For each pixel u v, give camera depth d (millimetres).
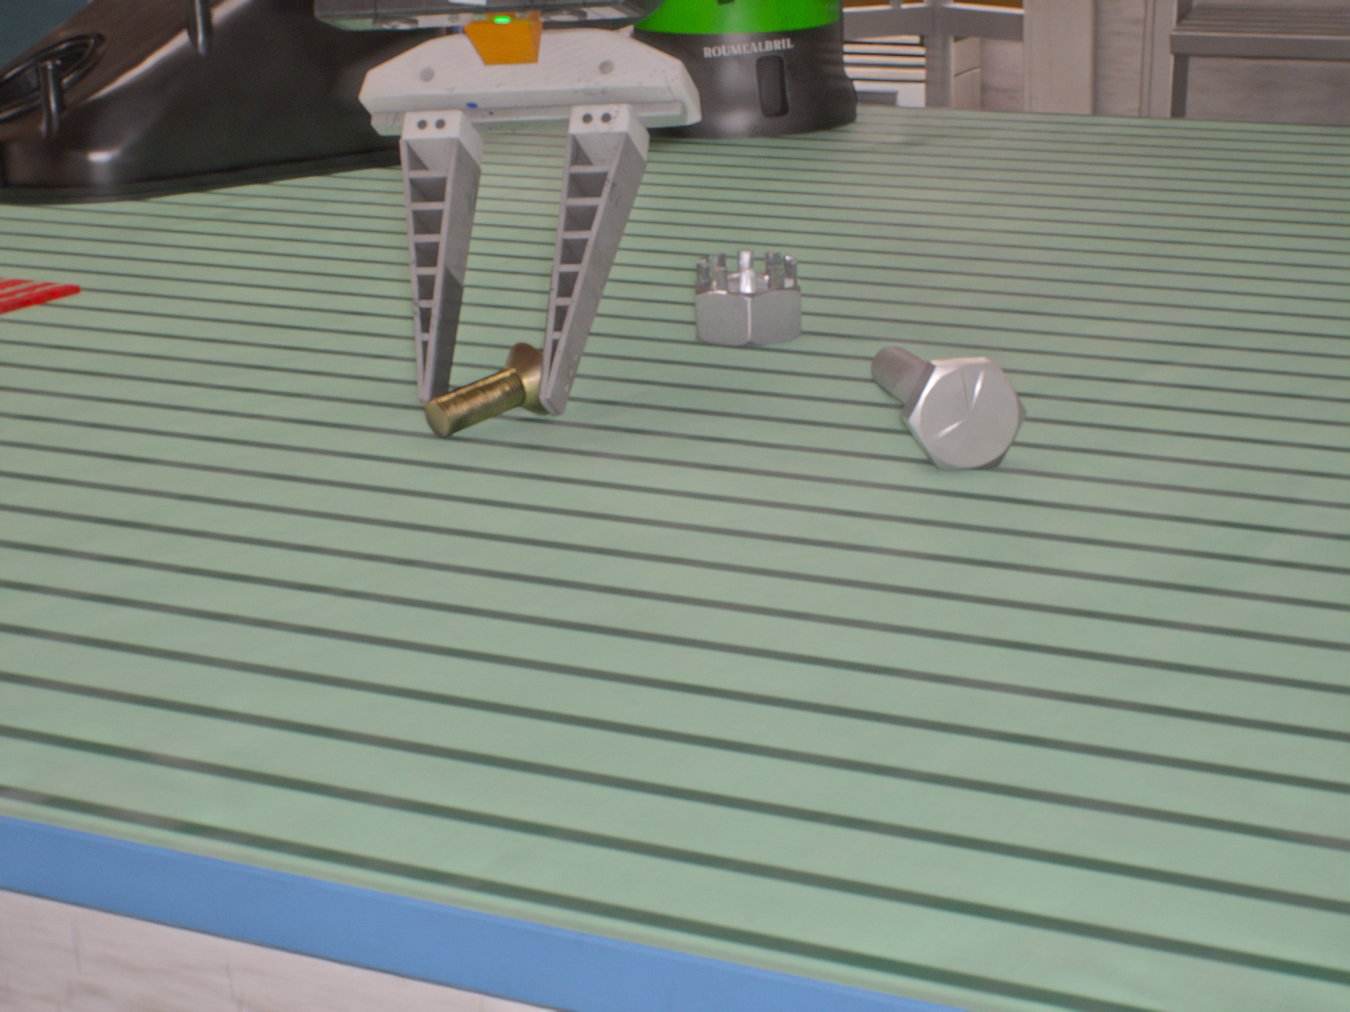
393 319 1273
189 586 897
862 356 1174
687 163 1666
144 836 699
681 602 865
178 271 1398
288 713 781
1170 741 739
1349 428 1038
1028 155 1655
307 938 677
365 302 1311
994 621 838
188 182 1617
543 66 1091
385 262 1403
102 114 1603
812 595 867
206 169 1634
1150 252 1365
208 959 709
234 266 1405
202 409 1122
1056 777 717
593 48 1087
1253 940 622
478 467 1024
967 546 911
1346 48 2334
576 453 1039
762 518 950
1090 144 1686
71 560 928
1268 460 999
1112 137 1709
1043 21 2592
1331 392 1090
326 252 1433
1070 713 761
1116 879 656
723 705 776
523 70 1093
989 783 715
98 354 1224
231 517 971
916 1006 600
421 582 893
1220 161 1613
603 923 641
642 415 1090
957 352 1175
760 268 1358
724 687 790
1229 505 947
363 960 671
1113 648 811
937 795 708
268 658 827
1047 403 1088
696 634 835
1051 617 840
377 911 664
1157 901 643
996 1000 597
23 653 838
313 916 674
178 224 1525
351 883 667
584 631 841
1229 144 1670
